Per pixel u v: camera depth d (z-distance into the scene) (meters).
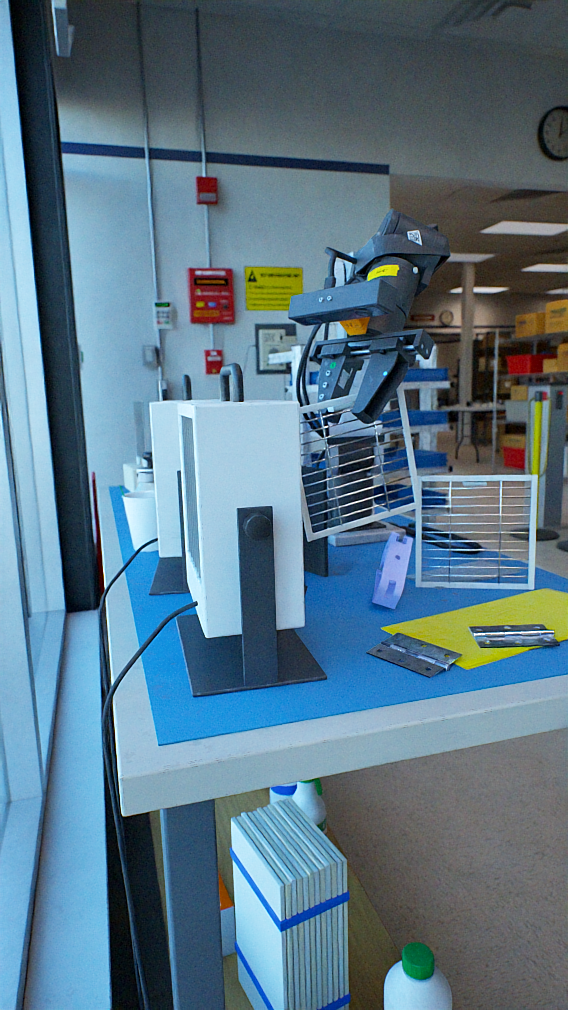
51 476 1.974
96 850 0.998
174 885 0.493
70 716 1.421
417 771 1.714
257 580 0.535
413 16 3.554
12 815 1.038
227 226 3.666
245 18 3.514
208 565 0.539
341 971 0.809
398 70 3.790
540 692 0.535
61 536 2.093
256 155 3.646
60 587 2.036
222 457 0.527
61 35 2.294
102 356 3.594
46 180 1.914
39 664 1.627
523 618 0.695
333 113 3.727
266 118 3.629
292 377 2.726
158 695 0.547
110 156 3.440
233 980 0.913
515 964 1.135
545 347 11.343
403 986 0.692
